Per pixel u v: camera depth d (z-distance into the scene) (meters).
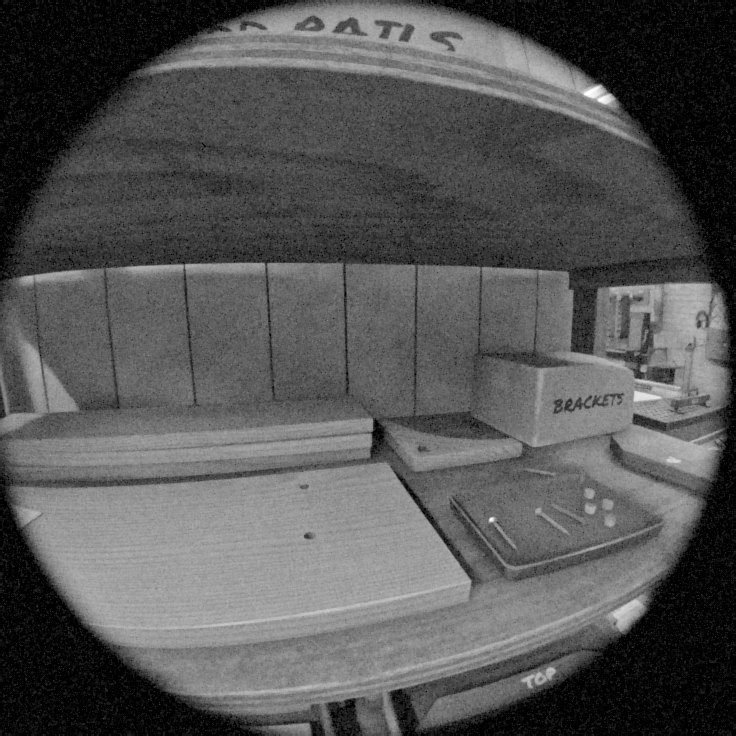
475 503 0.317
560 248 0.422
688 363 3.096
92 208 0.224
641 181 0.185
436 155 0.179
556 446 0.458
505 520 0.287
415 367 0.649
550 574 0.221
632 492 0.319
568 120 0.132
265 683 0.150
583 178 0.196
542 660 0.394
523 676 0.359
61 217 0.230
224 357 0.571
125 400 0.548
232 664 0.160
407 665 0.162
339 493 0.316
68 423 0.409
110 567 0.204
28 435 0.354
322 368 0.610
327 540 0.247
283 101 0.126
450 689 0.371
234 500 0.304
